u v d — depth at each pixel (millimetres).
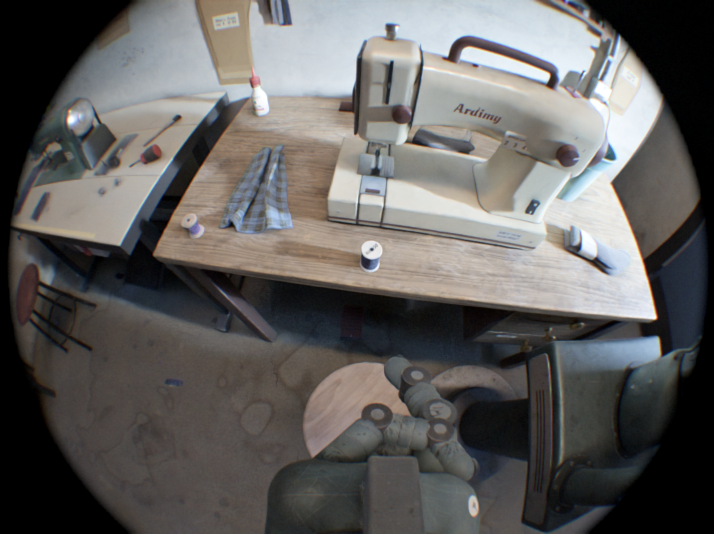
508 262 456
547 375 319
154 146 507
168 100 673
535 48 454
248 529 725
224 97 674
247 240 455
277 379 1029
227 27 496
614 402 274
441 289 427
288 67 614
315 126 612
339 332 1132
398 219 443
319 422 570
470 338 718
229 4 436
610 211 547
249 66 606
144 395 937
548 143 299
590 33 340
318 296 1203
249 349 1078
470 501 78
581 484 192
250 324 861
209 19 466
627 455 226
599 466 231
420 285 429
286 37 537
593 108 261
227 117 766
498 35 458
